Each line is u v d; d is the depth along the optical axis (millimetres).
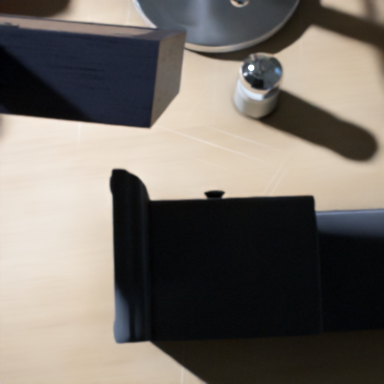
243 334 503
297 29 762
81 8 769
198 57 758
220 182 736
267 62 665
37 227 731
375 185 733
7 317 716
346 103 748
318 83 752
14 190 737
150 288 508
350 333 709
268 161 739
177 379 704
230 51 759
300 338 709
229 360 706
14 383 705
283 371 704
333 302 600
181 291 508
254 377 703
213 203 517
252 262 510
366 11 765
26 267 724
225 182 736
